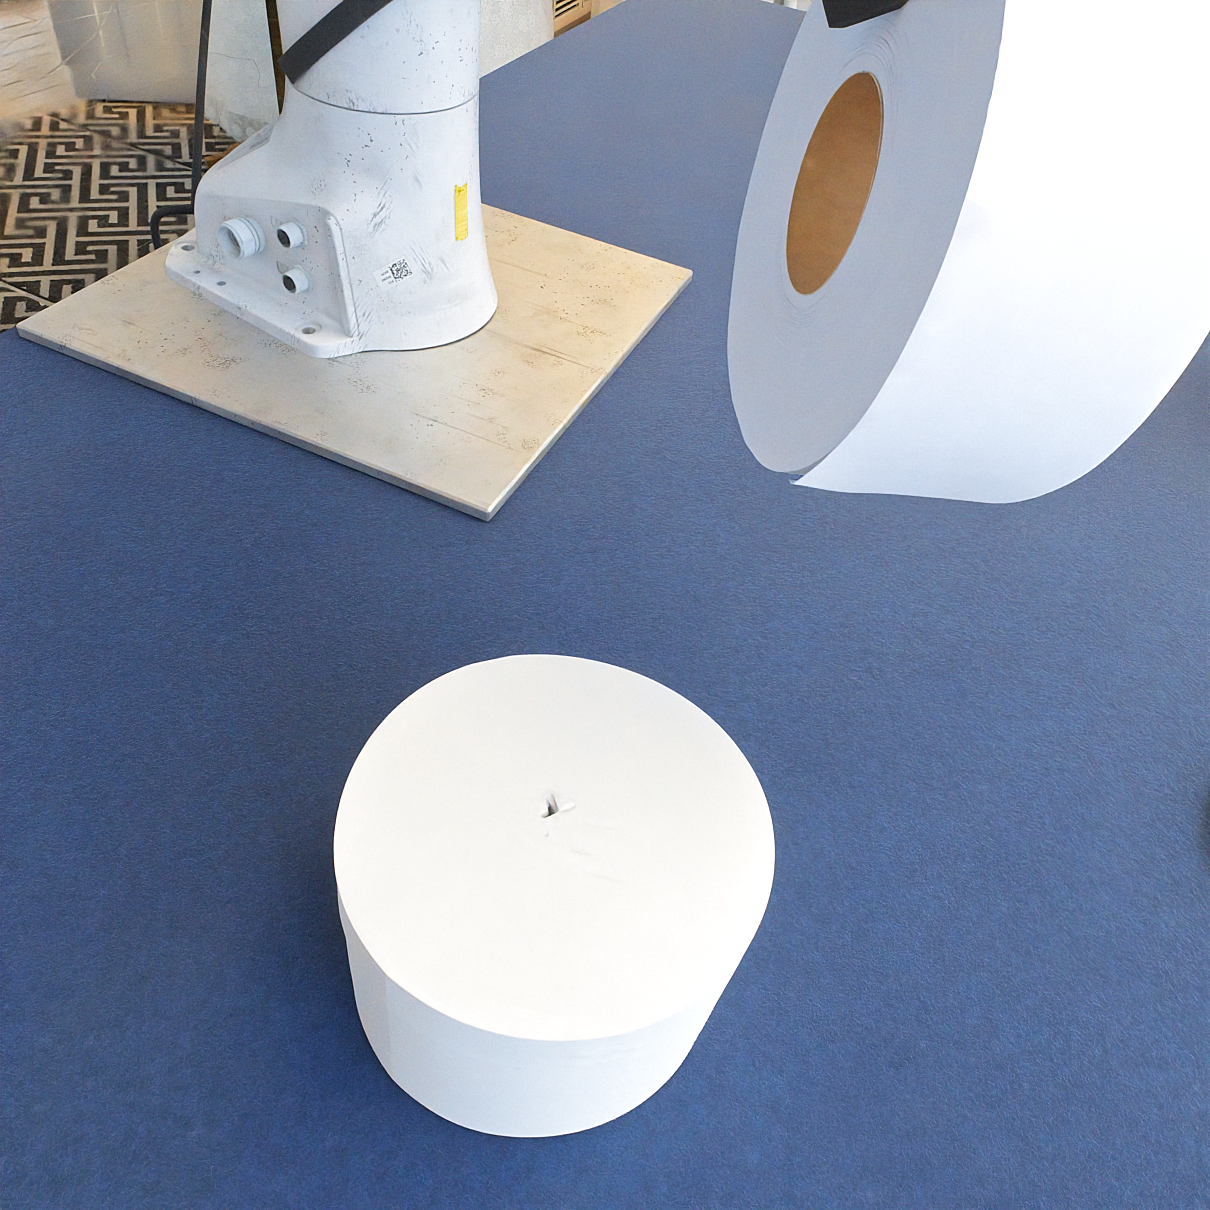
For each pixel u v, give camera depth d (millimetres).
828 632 487
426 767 292
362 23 475
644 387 622
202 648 433
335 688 426
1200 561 564
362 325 584
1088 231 181
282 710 414
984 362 195
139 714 405
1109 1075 347
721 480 563
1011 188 175
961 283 183
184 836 369
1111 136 175
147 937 341
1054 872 404
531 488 538
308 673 430
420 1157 303
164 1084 309
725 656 467
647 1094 315
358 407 555
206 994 330
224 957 339
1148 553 563
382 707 422
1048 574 539
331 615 455
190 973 334
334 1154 301
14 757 384
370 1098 313
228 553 475
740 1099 326
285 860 367
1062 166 176
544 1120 295
